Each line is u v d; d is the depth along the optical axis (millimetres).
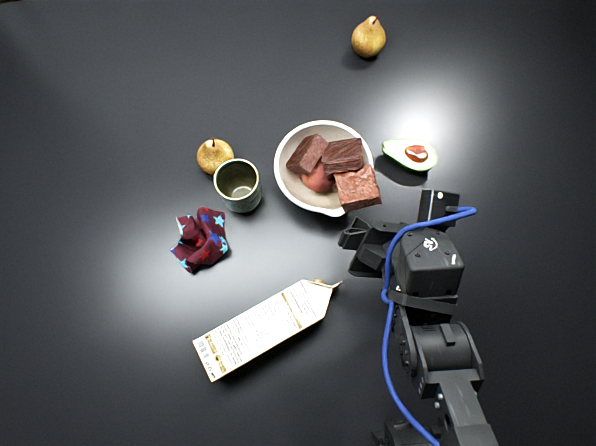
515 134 847
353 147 715
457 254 456
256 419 697
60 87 899
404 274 466
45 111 882
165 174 834
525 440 681
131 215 809
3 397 715
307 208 717
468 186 815
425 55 907
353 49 915
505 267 766
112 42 932
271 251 783
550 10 937
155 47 926
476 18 934
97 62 917
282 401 705
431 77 890
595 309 741
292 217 802
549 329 732
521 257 771
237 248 786
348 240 568
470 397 404
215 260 763
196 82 897
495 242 780
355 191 696
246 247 786
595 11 934
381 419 694
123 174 835
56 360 731
